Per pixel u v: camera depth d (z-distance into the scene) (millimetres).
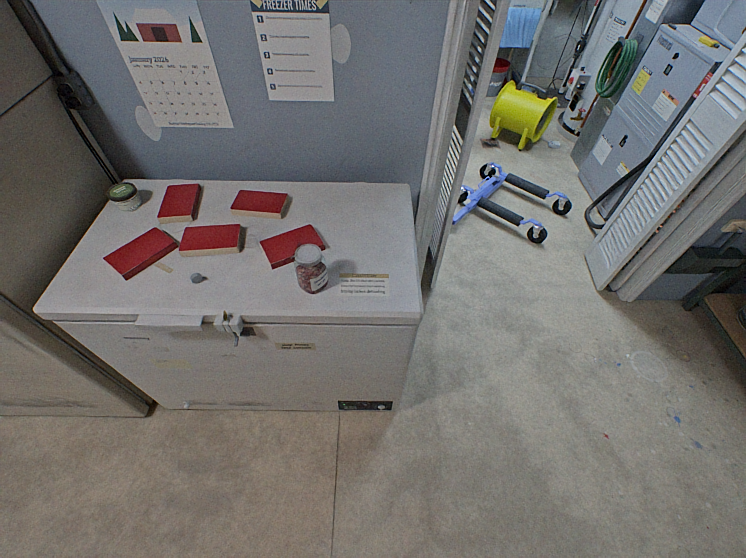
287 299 1012
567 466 1545
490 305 2064
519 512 1438
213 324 1044
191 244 1101
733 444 1611
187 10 1005
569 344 1914
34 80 1048
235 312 990
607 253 2061
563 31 3658
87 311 988
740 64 1360
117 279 1048
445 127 1266
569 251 2340
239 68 1126
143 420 1638
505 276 2201
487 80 1198
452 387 1757
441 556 1347
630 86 2286
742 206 1548
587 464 1551
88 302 996
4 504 1429
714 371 1830
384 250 1135
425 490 1481
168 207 1206
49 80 1099
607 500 1469
